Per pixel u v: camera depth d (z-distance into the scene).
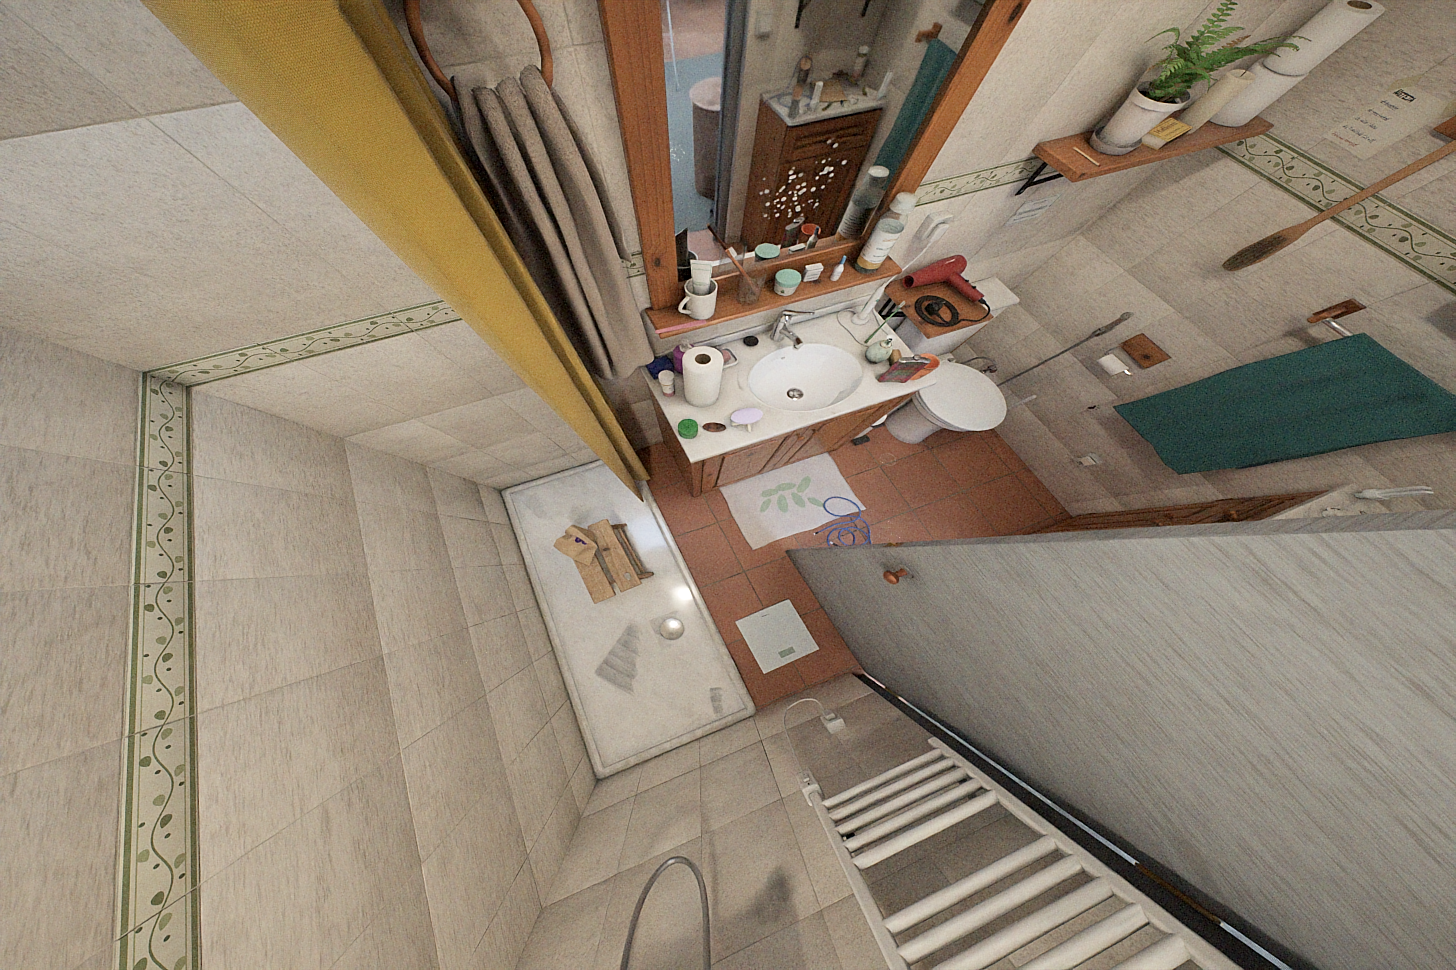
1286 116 0.905
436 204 0.338
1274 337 1.067
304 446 0.895
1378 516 0.243
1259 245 0.984
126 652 0.489
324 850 0.581
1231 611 0.320
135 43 0.349
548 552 1.747
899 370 1.084
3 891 0.350
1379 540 0.233
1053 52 0.661
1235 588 0.310
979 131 0.769
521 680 1.272
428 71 0.429
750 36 0.489
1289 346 1.050
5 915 0.346
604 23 0.426
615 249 0.662
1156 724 0.444
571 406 0.740
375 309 0.690
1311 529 0.259
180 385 0.699
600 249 0.648
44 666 0.426
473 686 1.047
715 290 0.838
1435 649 0.235
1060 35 0.636
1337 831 0.334
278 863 0.527
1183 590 0.345
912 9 0.521
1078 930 0.533
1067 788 0.679
